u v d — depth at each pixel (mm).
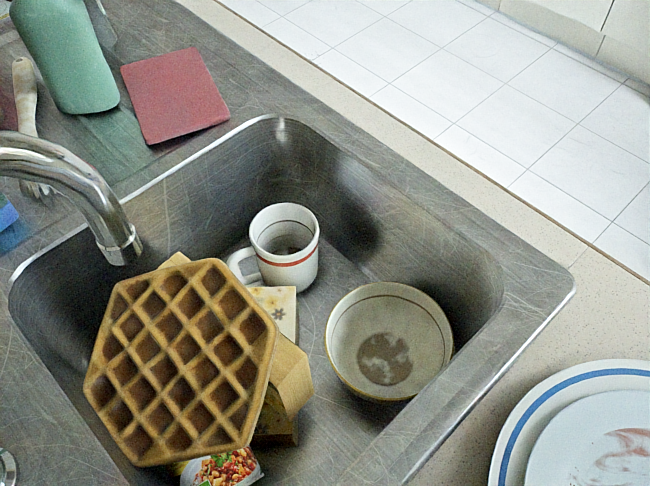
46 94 688
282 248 743
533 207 573
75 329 623
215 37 742
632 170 1812
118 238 350
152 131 628
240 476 496
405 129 642
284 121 662
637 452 420
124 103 677
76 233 559
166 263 559
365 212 658
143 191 591
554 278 520
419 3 2381
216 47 731
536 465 403
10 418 447
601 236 1659
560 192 1760
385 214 630
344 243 737
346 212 690
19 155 270
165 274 515
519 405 432
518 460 411
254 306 487
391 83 2076
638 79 2060
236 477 493
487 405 453
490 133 1917
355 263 736
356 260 736
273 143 686
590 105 1996
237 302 497
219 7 789
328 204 712
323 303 703
